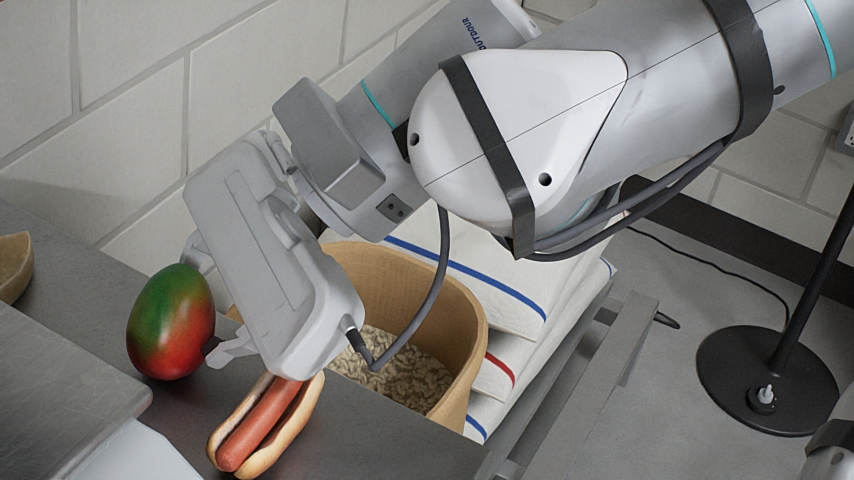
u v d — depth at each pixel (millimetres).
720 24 552
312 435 787
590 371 1856
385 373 1447
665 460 1987
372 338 1465
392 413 817
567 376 2128
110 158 1238
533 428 2003
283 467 759
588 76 570
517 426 1728
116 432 628
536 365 1739
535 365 1734
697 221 2551
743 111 577
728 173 2453
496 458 1667
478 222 597
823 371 2229
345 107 743
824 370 2234
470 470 784
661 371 2181
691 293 2403
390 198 740
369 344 1463
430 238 1528
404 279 1400
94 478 620
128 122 1242
